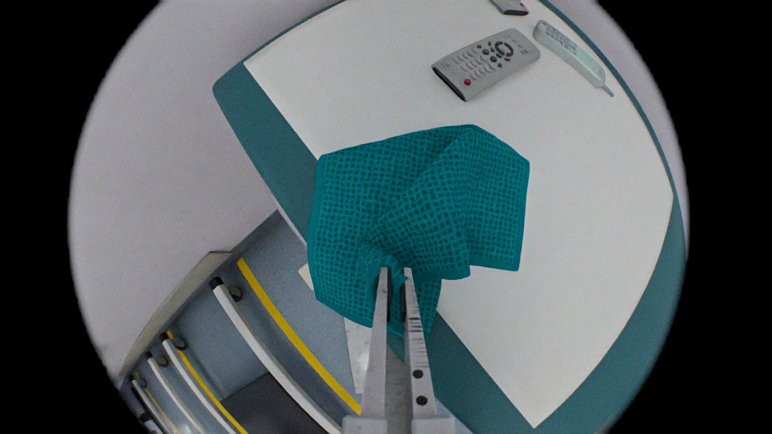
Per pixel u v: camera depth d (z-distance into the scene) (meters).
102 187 0.235
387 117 0.241
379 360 0.089
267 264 0.991
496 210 0.225
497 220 0.224
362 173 0.217
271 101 0.248
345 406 0.916
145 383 0.910
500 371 0.211
